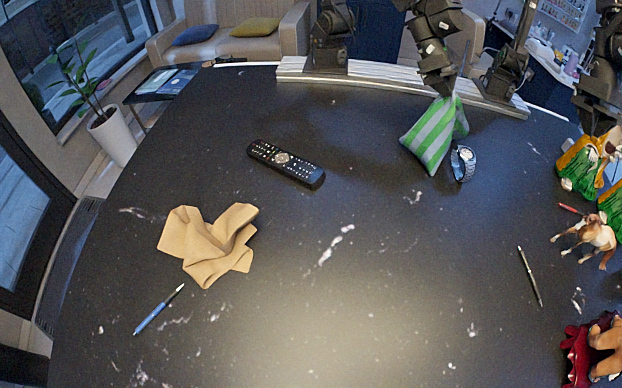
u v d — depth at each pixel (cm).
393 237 43.7
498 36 170.0
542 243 41.3
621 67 11.7
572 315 30.9
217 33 184.4
